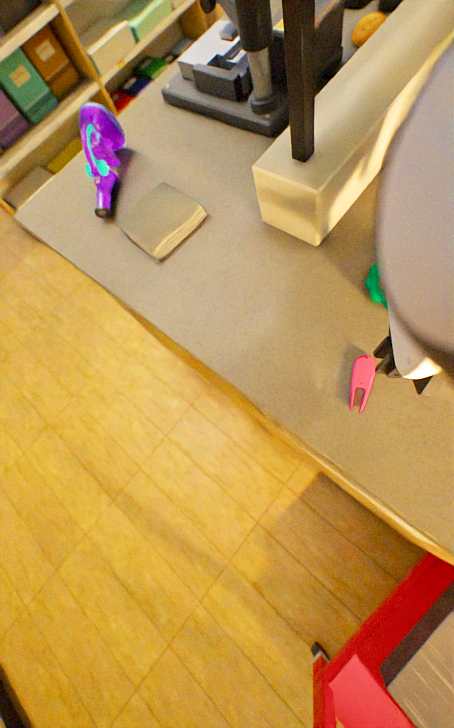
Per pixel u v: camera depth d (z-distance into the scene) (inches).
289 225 21.86
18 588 52.49
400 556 43.26
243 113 26.83
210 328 21.35
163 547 50.02
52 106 69.82
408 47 20.47
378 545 44.22
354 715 32.46
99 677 45.63
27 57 64.88
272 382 19.09
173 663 44.37
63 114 68.91
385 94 19.39
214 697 42.10
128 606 48.09
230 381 19.69
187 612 46.19
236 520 49.18
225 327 21.14
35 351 69.87
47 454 60.20
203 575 47.46
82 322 69.98
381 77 20.00
